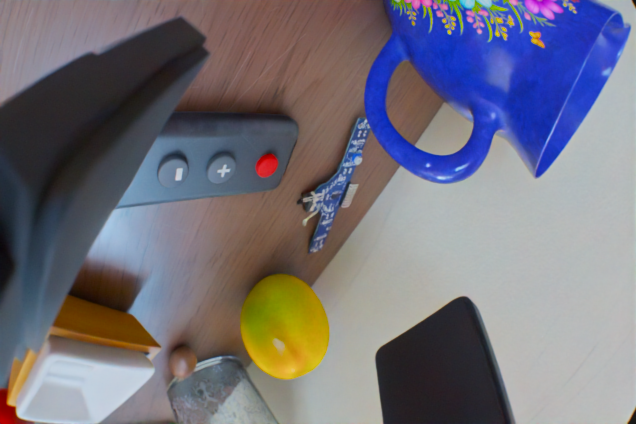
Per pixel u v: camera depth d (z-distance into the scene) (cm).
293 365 24.0
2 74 7.5
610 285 17.6
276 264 29.1
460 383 6.2
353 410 33.2
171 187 14.7
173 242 19.9
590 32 7.3
